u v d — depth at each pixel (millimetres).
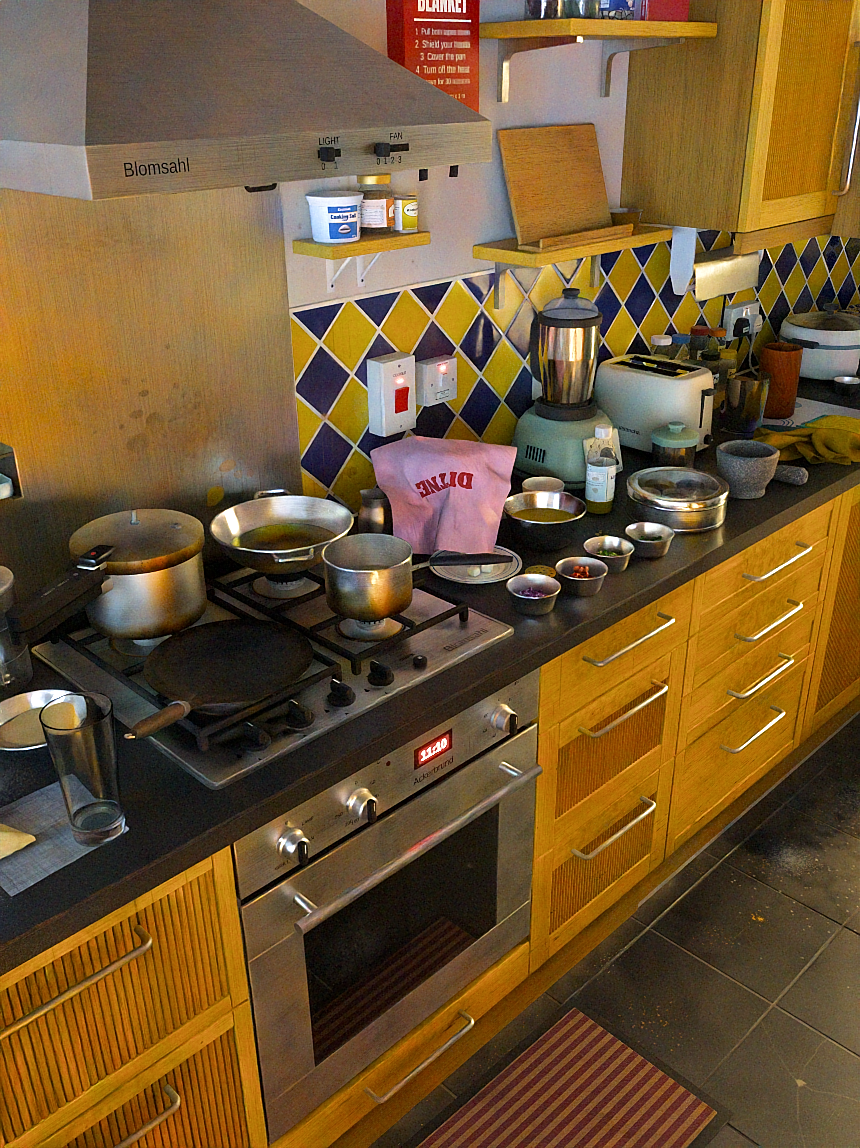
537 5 1891
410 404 2079
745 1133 1889
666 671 2007
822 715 2705
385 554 1716
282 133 1186
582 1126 1898
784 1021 2108
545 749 1778
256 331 1818
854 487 2388
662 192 2349
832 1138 1878
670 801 2206
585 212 2191
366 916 1562
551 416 2194
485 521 1906
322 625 1618
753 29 2091
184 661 1513
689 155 2275
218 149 1135
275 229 1782
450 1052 1976
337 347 1961
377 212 1840
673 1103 1938
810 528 2293
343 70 1329
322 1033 1575
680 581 1909
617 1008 2141
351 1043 1636
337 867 1476
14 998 1148
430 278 2086
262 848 1353
